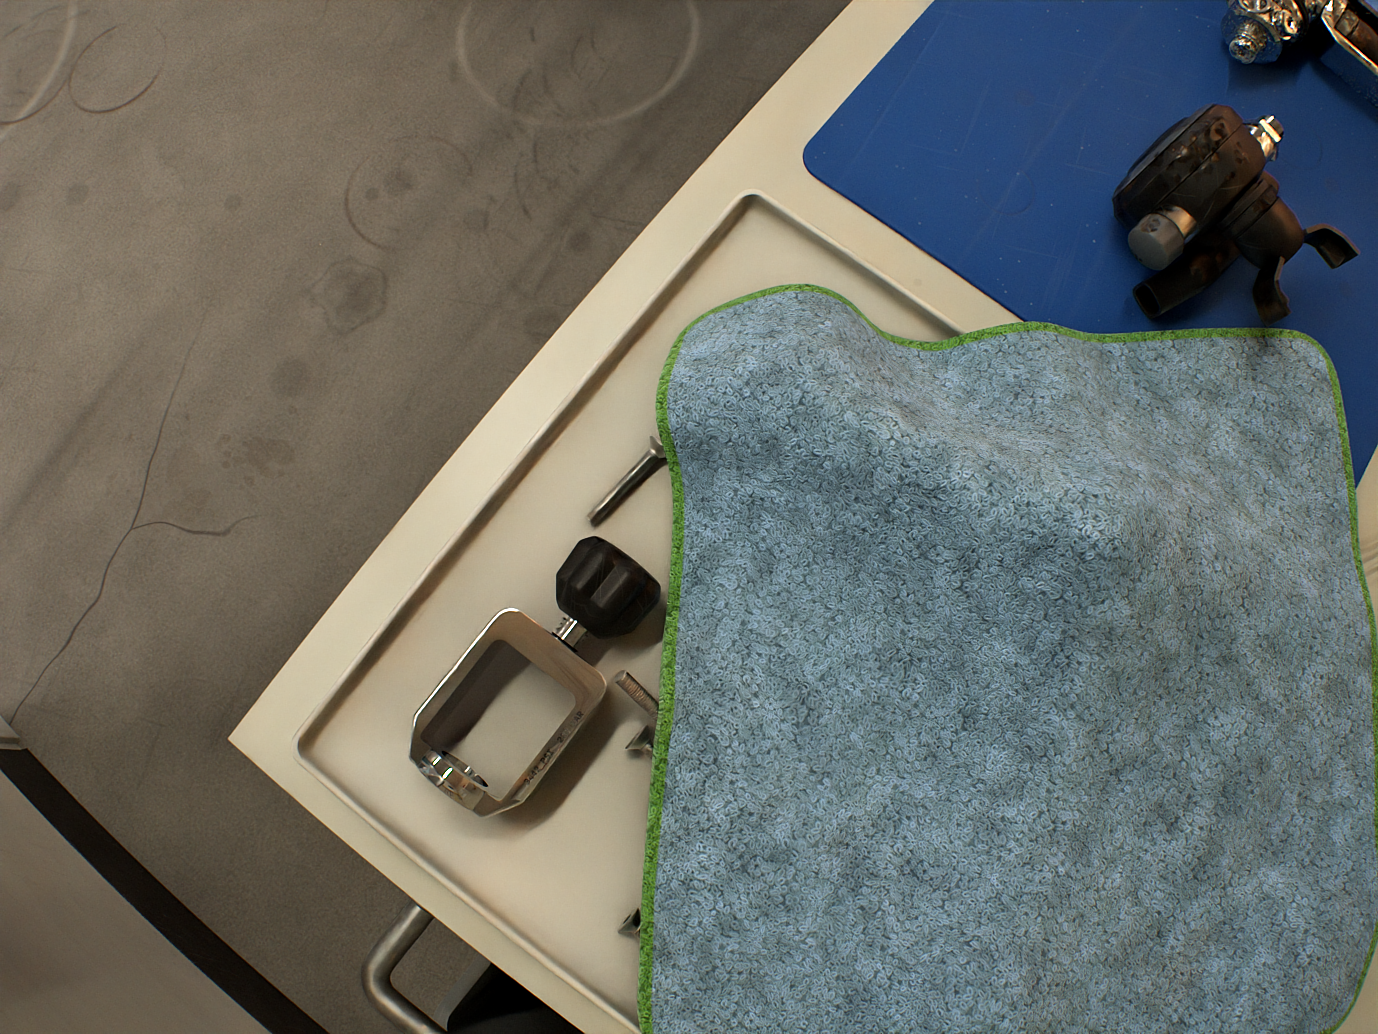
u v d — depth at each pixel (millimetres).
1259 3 433
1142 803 386
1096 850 382
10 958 884
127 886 1218
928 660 397
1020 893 373
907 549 391
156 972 1089
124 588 1364
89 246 1459
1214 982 376
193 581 1364
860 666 401
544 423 423
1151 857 383
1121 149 454
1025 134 456
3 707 1336
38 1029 819
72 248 1460
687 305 441
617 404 434
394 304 1429
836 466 389
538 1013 1062
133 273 1448
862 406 386
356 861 1296
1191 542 378
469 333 1420
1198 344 432
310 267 1443
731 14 1508
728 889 388
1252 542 396
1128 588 368
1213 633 385
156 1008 1019
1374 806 394
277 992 1261
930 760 397
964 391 418
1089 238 446
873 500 389
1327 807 395
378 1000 409
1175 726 388
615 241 1441
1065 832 380
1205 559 380
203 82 1507
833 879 387
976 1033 357
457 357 1414
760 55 1494
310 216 1457
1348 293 441
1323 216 448
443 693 386
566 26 1508
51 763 1321
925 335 437
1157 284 417
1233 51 443
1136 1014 375
